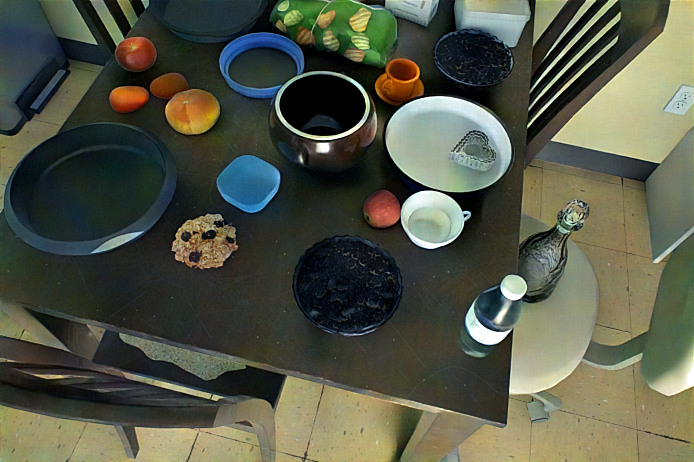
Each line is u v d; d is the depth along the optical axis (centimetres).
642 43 97.7
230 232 93.5
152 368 111.9
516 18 118.7
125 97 105.0
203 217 94.9
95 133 101.0
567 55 131.2
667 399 160.8
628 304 177.2
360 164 105.2
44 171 99.0
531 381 104.5
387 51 119.7
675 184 183.0
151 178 100.2
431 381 83.0
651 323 97.3
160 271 90.4
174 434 147.8
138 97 106.4
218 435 148.3
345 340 85.8
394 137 109.4
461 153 104.6
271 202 99.2
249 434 148.9
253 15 121.7
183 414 55.5
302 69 114.3
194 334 84.9
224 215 97.1
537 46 147.8
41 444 144.6
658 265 186.0
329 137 91.3
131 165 101.5
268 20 127.1
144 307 86.8
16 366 72.1
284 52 120.8
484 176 105.3
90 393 62.9
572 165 207.5
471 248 96.3
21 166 93.9
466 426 90.3
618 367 113.4
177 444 146.5
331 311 82.7
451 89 118.0
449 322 88.4
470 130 108.2
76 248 86.3
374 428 151.6
